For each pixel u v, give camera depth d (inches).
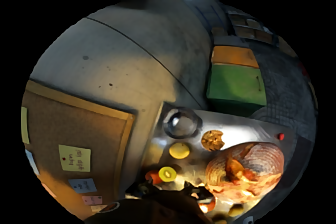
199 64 20.31
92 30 2.09
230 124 9.52
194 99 21.53
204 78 24.87
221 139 9.38
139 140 11.10
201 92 24.61
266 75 27.91
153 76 10.33
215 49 22.03
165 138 13.11
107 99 6.93
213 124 10.52
